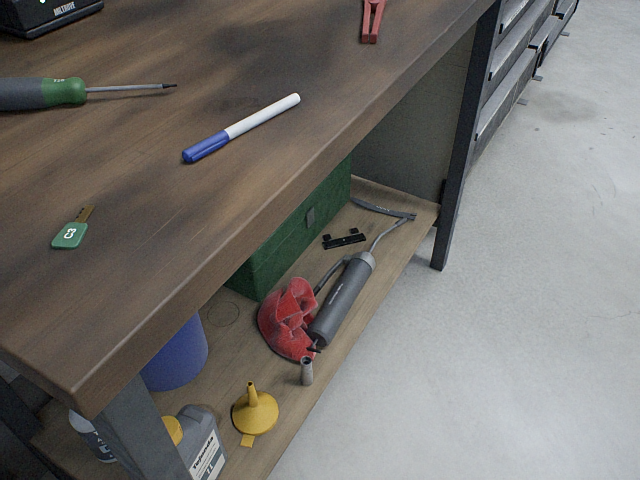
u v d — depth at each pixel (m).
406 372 1.316
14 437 1.030
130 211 0.402
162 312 0.338
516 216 1.737
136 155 0.457
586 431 1.198
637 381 1.289
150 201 0.411
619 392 1.268
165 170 0.440
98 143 0.471
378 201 1.459
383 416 1.231
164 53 0.606
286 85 0.546
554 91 2.344
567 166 1.935
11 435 1.021
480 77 1.123
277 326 1.095
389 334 1.400
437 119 1.358
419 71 0.611
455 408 1.243
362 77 0.556
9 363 0.334
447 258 1.602
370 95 0.528
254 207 0.404
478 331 1.404
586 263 1.579
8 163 0.451
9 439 1.020
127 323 0.325
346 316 1.170
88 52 0.611
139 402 0.421
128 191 0.420
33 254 0.370
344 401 1.261
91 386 0.303
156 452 0.473
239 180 0.429
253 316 1.173
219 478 0.916
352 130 0.501
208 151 0.450
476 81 1.133
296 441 1.190
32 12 0.621
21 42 0.634
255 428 0.965
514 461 1.151
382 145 1.507
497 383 1.290
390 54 0.596
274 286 1.237
